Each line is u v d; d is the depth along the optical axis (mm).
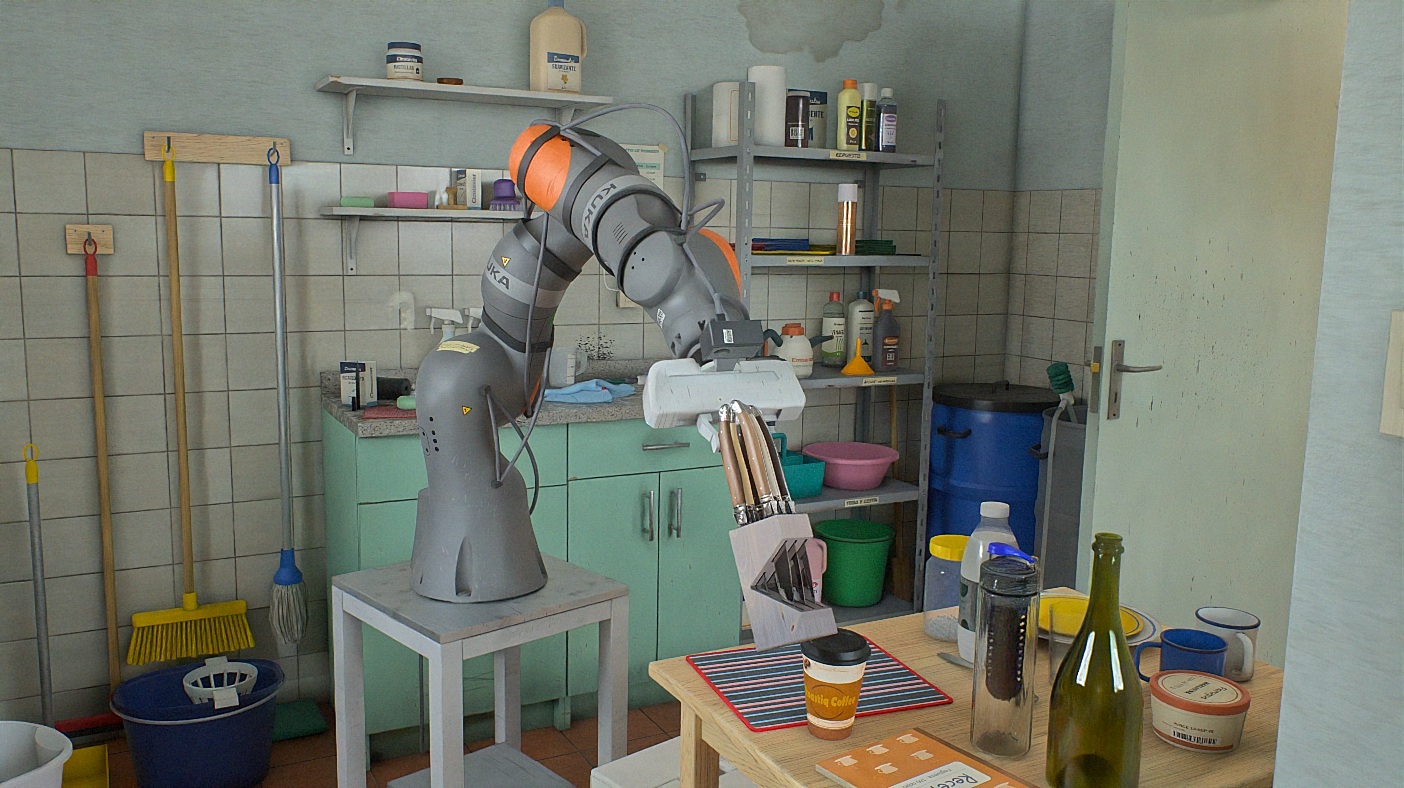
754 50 3511
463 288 3172
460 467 1870
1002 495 3643
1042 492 3396
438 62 3060
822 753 1292
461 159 3125
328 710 3092
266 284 2925
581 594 1931
